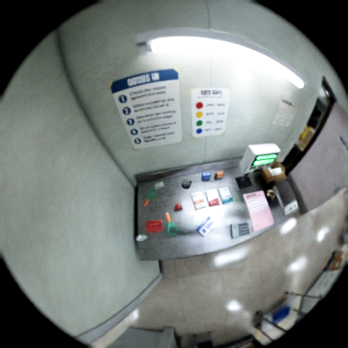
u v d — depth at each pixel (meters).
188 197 0.799
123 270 0.447
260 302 0.515
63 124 0.246
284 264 0.778
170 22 0.116
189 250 0.591
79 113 0.331
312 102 0.272
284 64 0.126
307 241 0.790
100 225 0.420
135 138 0.579
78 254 0.226
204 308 0.705
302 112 0.402
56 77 0.120
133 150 0.650
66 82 0.186
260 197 0.719
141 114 0.468
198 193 0.777
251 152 0.503
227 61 0.267
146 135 0.577
